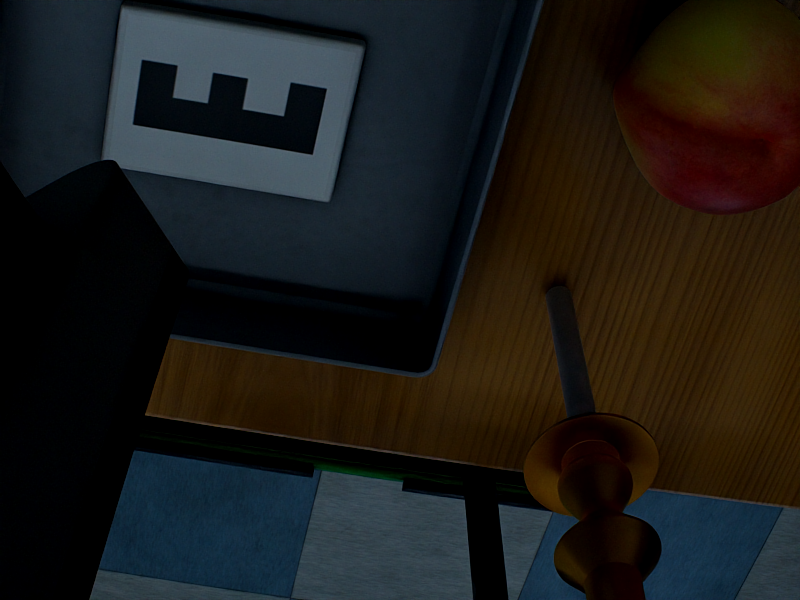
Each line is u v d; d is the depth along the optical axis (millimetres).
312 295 603
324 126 546
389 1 524
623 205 585
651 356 632
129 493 1728
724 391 645
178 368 629
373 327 603
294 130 546
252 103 539
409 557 1804
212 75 531
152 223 68
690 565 1831
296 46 525
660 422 655
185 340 570
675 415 653
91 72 537
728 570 1840
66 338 55
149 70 529
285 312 598
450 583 1835
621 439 508
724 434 661
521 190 579
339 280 598
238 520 1758
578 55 544
